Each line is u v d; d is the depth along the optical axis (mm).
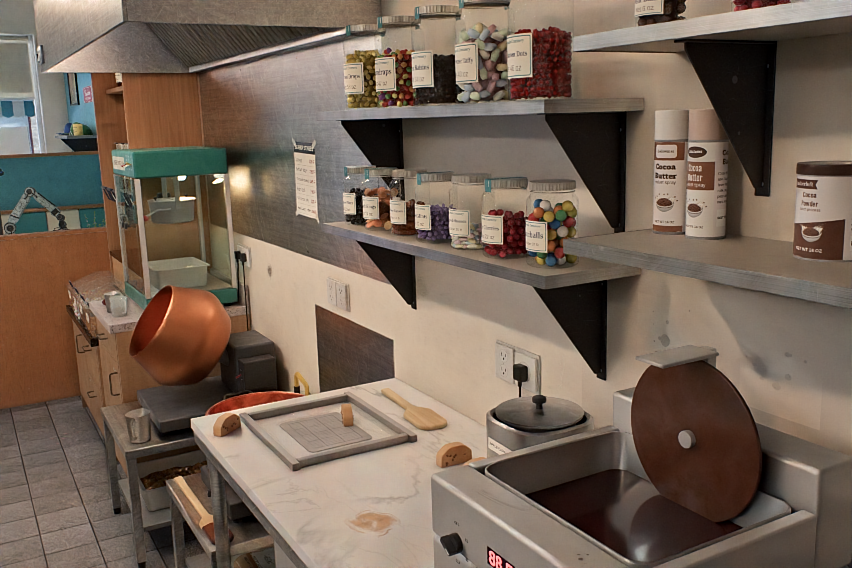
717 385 1278
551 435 1626
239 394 3023
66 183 6994
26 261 5181
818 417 1346
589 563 1073
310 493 1860
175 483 2979
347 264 2916
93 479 4149
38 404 5311
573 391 1894
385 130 2435
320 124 2976
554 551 1105
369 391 2547
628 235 1472
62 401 5354
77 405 5268
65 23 3033
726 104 1309
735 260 1197
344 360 3045
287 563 1835
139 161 3662
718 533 1281
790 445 1264
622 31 1291
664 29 1216
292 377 3578
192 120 4329
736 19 1106
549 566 1093
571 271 1583
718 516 1308
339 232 2344
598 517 1343
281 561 1873
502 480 1401
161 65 4182
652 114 1581
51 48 3481
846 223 1146
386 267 2449
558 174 1847
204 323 3370
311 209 3146
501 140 2021
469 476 1343
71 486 4076
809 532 1177
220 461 2111
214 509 2378
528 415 1685
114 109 5047
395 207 2114
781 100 1335
